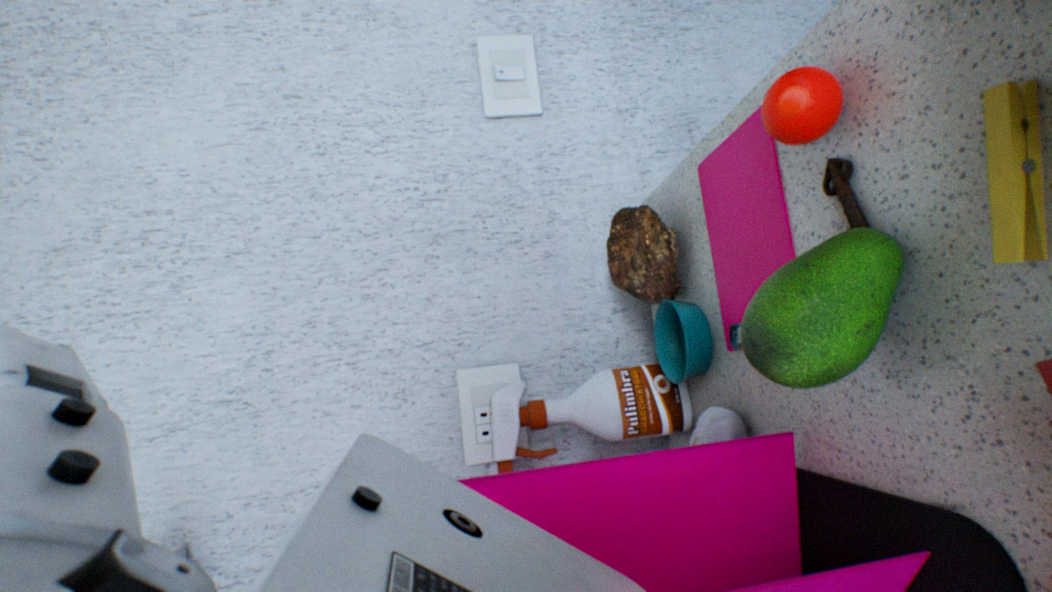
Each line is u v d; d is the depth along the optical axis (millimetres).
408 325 645
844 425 332
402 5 701
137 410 594
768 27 768
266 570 65
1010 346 223
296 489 603
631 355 675
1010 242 206
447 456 629
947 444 259
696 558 372
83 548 50
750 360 289
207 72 656
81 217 615
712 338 505
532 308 667
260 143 653
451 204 672
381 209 660
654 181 712
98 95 636
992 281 228
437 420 634
